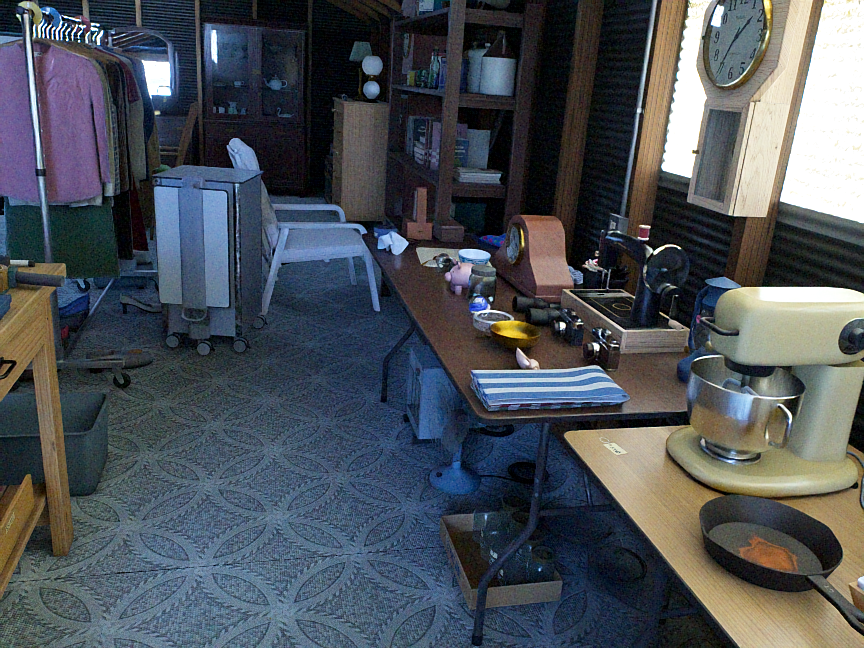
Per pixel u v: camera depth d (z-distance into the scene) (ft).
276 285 16.299
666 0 7.487
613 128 9.147
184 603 6.599
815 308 4.175
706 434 4.405
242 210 11.788
